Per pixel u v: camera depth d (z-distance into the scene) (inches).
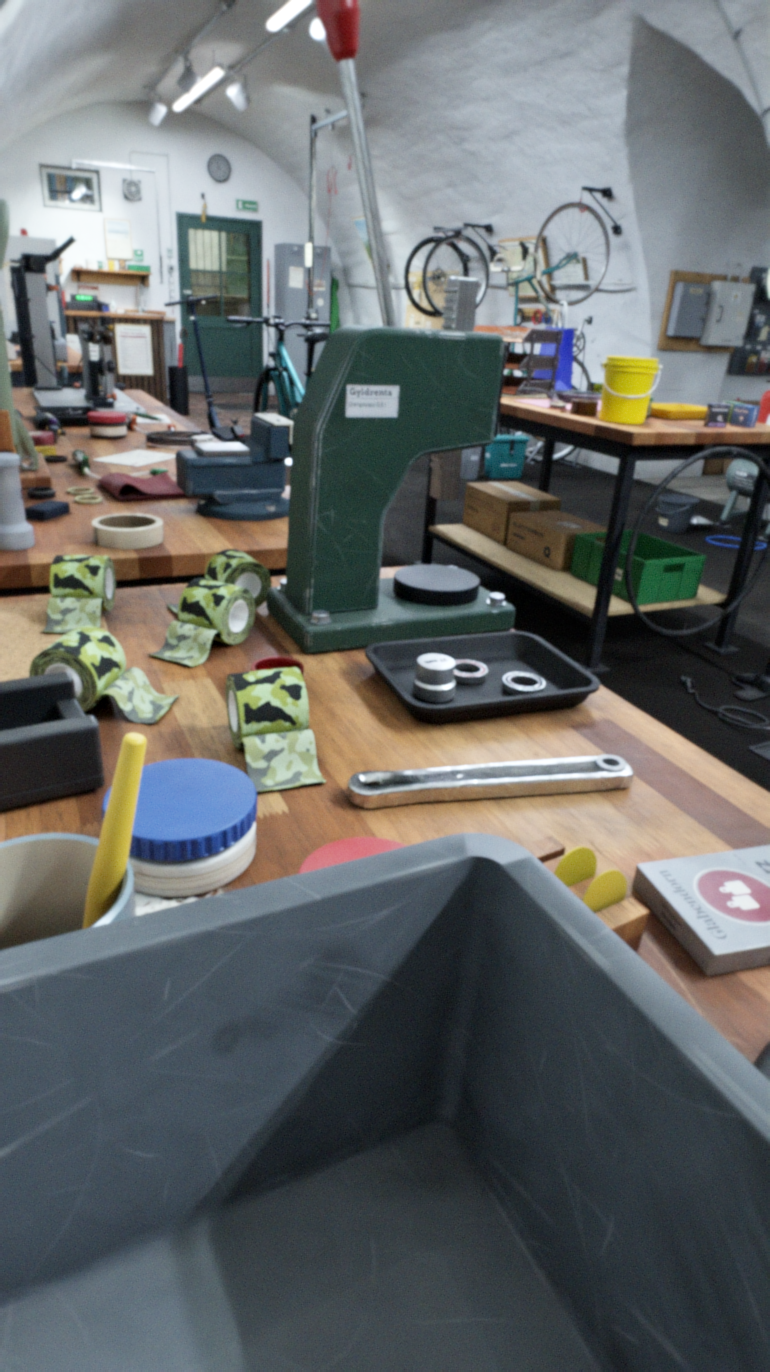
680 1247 8.65
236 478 47.57
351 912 10.65
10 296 184.49
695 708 105.46
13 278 112.76
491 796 21.68
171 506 49.92
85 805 20.44
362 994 11.21
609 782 22.33
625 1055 9.22
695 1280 8.49
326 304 405.75
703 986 16.02
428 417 29.26
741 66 169.41
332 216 391.94
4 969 8.97
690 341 245.94
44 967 9.03
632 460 102.34
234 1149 11.05
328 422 27.79
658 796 22.39
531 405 120.54
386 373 27.93
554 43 198.93
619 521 105.55
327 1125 11.73
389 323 30.97
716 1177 8.16
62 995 9.12
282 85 297.82
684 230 229.88
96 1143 9.98
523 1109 11.04
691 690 109.40
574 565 127.56
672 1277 8.78
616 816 21.36
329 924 10.55
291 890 10.45
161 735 23.90
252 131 364.72
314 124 312.49
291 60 271.18
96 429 70.76
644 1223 9.11
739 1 157.23
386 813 20.88
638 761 24.12
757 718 103.79
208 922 9.83
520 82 220.96
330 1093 11.55
